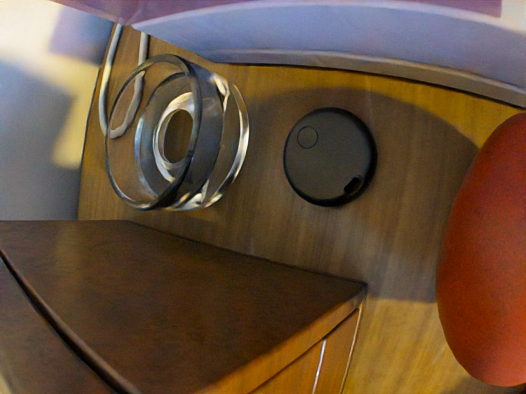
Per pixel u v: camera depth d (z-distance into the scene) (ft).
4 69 0.610
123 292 0.273
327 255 0.447
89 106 0.874
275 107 0.497
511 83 0.239
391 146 0.400
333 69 0.445
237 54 0.462
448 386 0.334
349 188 0.426
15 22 0.588
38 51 0.682
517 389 0.270
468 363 0.206
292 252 0.477
